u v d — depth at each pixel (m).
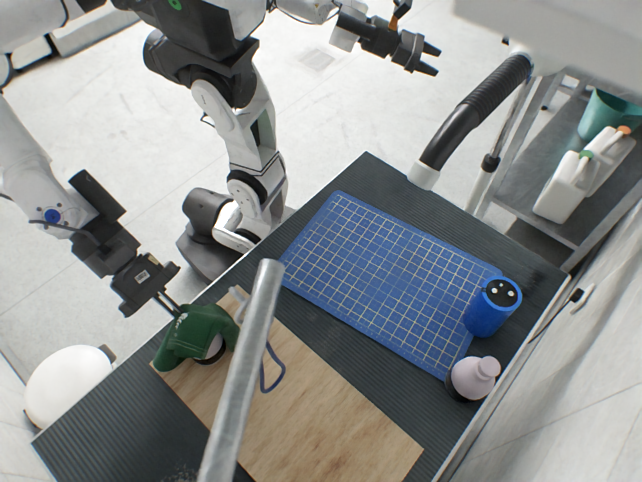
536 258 1.020
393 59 1.150
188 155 2.320
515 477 0.818
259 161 1.261
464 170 2.254
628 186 1.934
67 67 2.727
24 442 1.177
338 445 0.804
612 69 0.186
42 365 1.339
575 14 0.183
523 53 0.994
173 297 1.871
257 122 1.273
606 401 0.669
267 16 3.027
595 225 1.821
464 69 2.702
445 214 1.090
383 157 2.307
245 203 1.383
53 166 2.281
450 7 3.076
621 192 1.916
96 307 1.848
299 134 2.402
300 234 1.055
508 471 0.883
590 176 1.672
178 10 0.864
